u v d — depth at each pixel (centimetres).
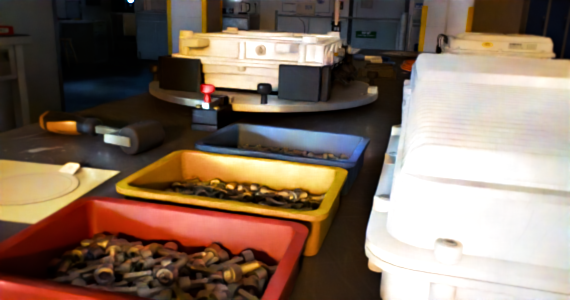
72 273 27.9
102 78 697.0
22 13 346.0
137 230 33.1
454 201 23.3
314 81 74.1
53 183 45.4
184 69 79.5
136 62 904.5
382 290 26.8
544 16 764.5
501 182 23.8
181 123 71.0
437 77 57.9
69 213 31.5
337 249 34.9
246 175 43.9
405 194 24.4
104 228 33.7
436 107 34.8
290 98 75.8
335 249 34.9
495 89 44.0
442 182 23.7
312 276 31.3
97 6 952.6
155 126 56.9
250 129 56.5
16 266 27.4
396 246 24.5
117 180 47.2
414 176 24.4
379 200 28.6
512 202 22.7
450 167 24.4
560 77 54.9
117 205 33.0
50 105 382.0
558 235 22.4
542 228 22.6
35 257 28.8
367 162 55.4
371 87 86.8
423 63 67.4
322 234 34.6
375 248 24.8
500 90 43.8
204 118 66.8
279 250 30.9
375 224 27.0
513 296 23.7
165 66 80.3
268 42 77.0
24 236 27.9
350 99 78.3
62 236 31.0
